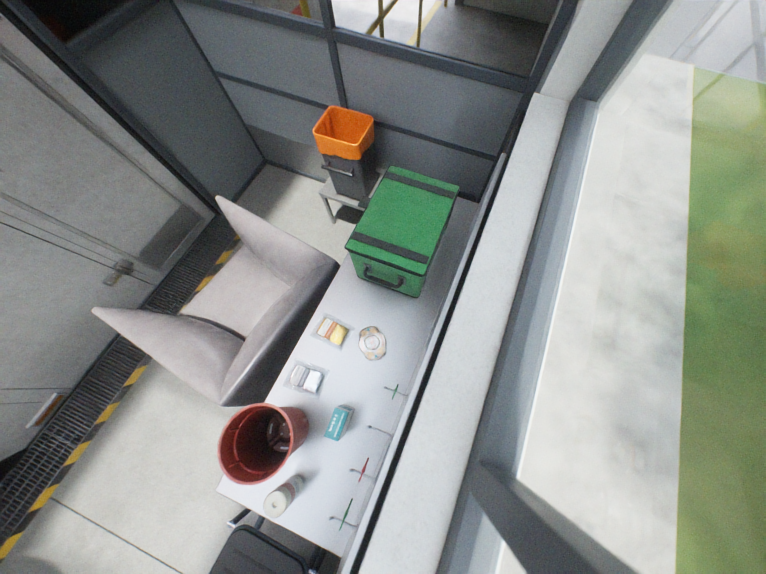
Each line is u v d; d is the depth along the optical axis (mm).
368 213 675
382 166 1654
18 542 1253
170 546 1257
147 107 1285
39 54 980
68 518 1288
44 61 996
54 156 1107
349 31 1057
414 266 624
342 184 1498
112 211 1356
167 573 1223
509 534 258
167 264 1726
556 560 193
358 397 700
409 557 388
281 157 1969
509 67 2590
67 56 998
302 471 639
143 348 867
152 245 1596
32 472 1352
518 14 2883
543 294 498
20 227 1093
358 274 782
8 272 1107
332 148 1259
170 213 1626
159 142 1374
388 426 677
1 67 919
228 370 895
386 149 1520
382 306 790
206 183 1708
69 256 1267
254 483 495
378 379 717
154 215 1546
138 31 1158
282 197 1987
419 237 653
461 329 510
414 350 746
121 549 1250
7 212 1048
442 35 2758
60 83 1050
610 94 701
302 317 967
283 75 1346
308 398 697
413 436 444
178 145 1474
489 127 1181
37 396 1354
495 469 381
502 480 321
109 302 1497
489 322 516
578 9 638
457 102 1138
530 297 495
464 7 2953
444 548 391
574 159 619
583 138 644
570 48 652
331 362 730
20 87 969
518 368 449
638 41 569
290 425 529
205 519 1296
